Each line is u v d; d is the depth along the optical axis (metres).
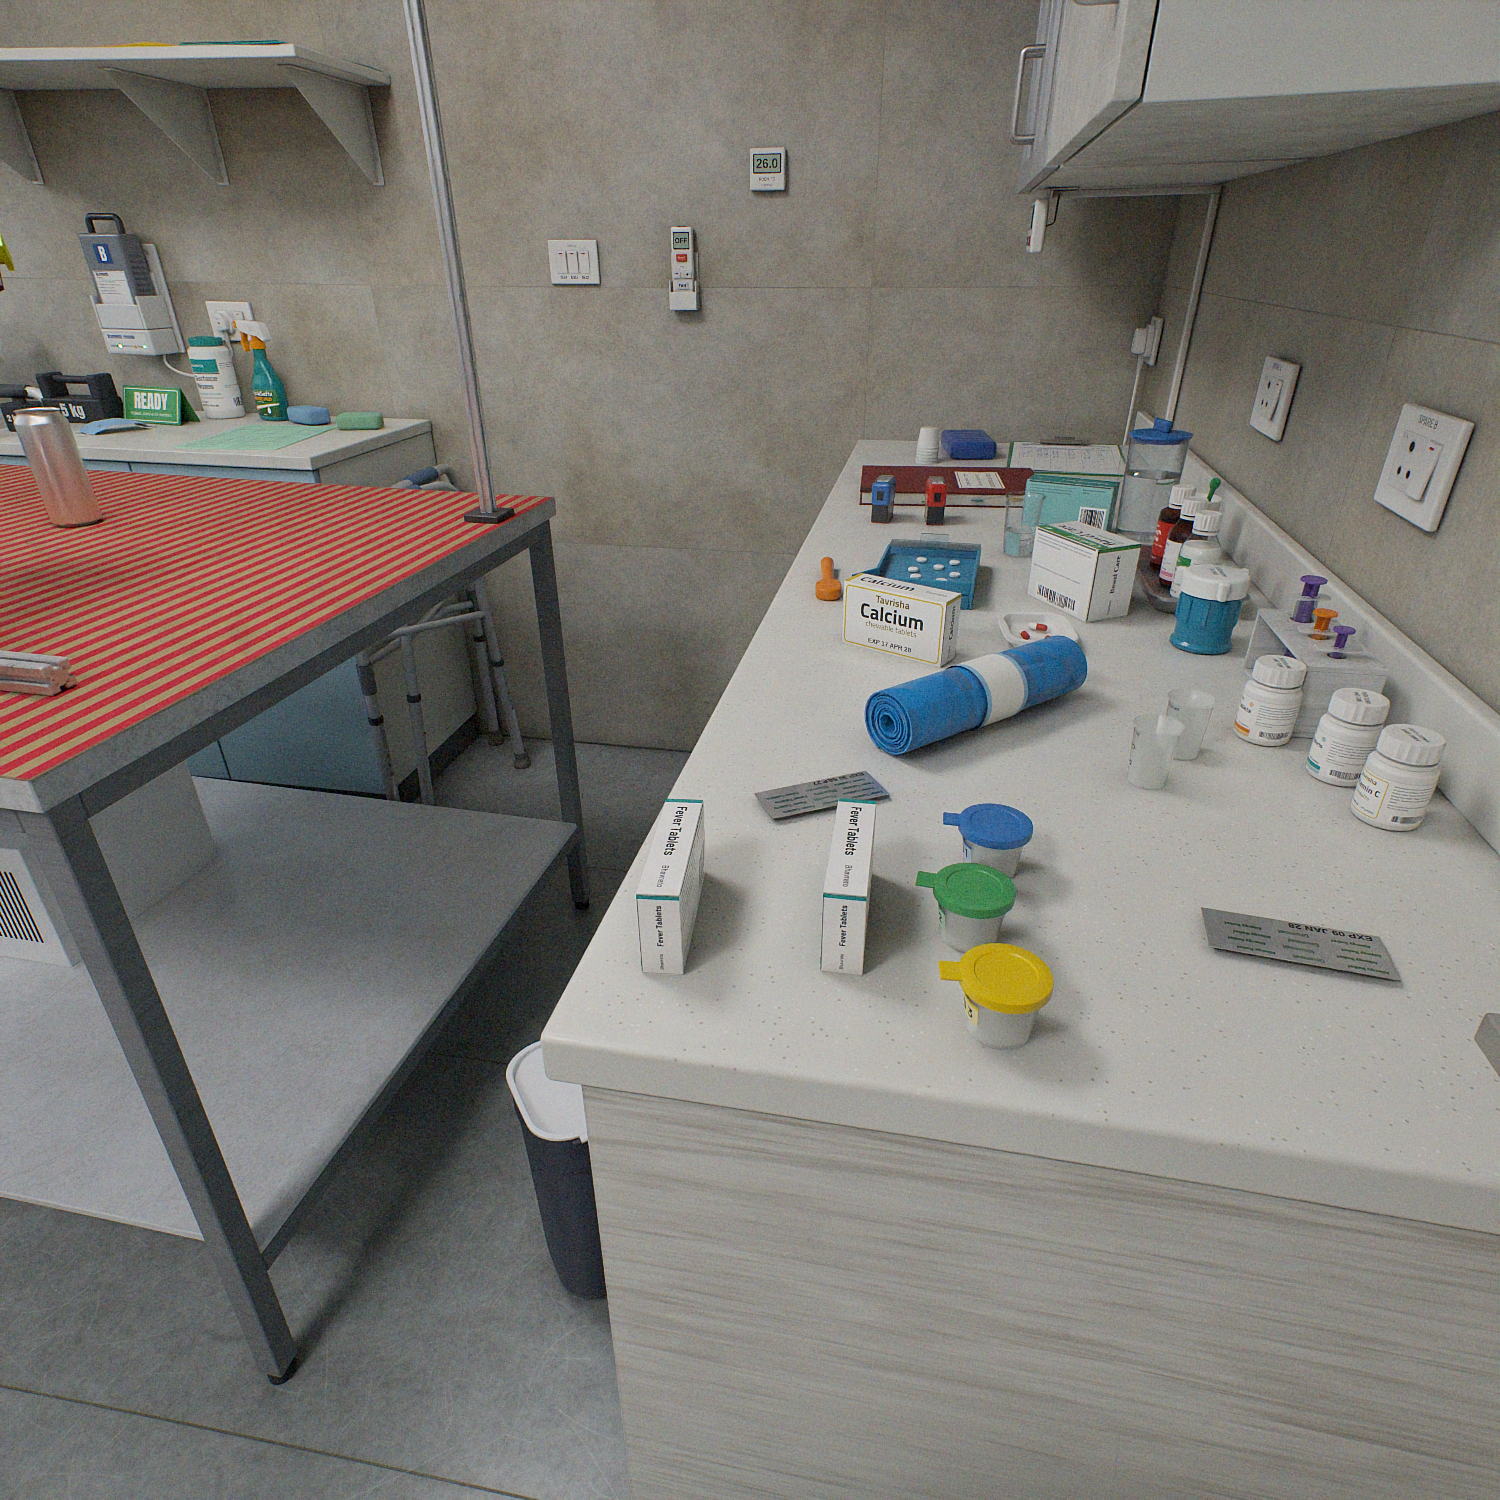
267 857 1.837
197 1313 1.285
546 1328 1.259
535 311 2.210
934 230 1.980
